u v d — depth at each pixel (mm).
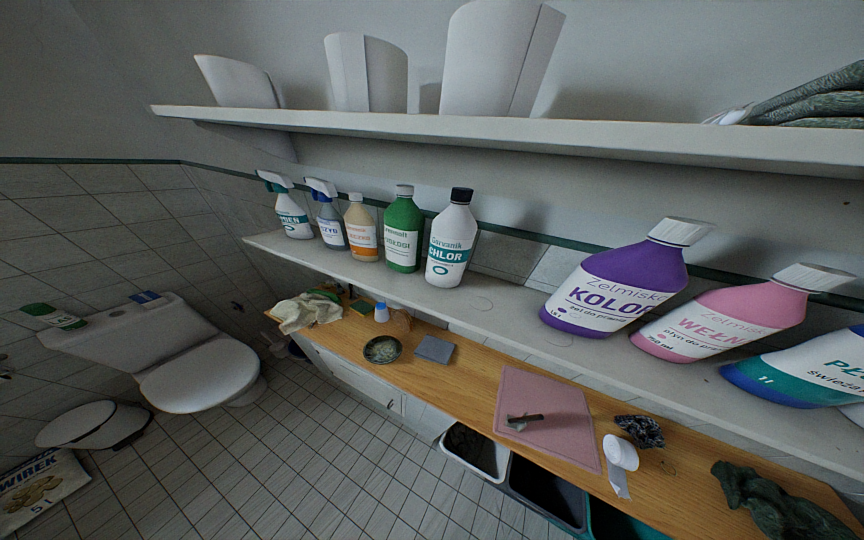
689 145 139
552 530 907
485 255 512
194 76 571
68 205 739
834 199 243
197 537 812
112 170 779
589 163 318
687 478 478
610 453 490
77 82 661
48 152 673
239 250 1256
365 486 974
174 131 791
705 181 278
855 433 269
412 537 858
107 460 975
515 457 1092
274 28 403
